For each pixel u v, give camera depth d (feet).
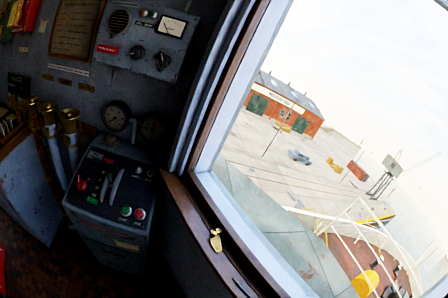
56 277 1.330
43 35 0.906
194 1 1.275
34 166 1.576
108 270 2.408
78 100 1.623
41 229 1.608
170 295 2.620
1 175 0.652
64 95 1.523
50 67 1.228
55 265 1.551
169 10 1.042
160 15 1.053
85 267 2.097
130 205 1.494
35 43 0.897
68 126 1.363
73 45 1.200
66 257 1.940
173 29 1.127
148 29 1.105
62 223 2.528
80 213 1.166
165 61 1.223
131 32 1.086
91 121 1.827
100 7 1.035
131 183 1.644
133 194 1.582
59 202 2.112
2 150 0.686
